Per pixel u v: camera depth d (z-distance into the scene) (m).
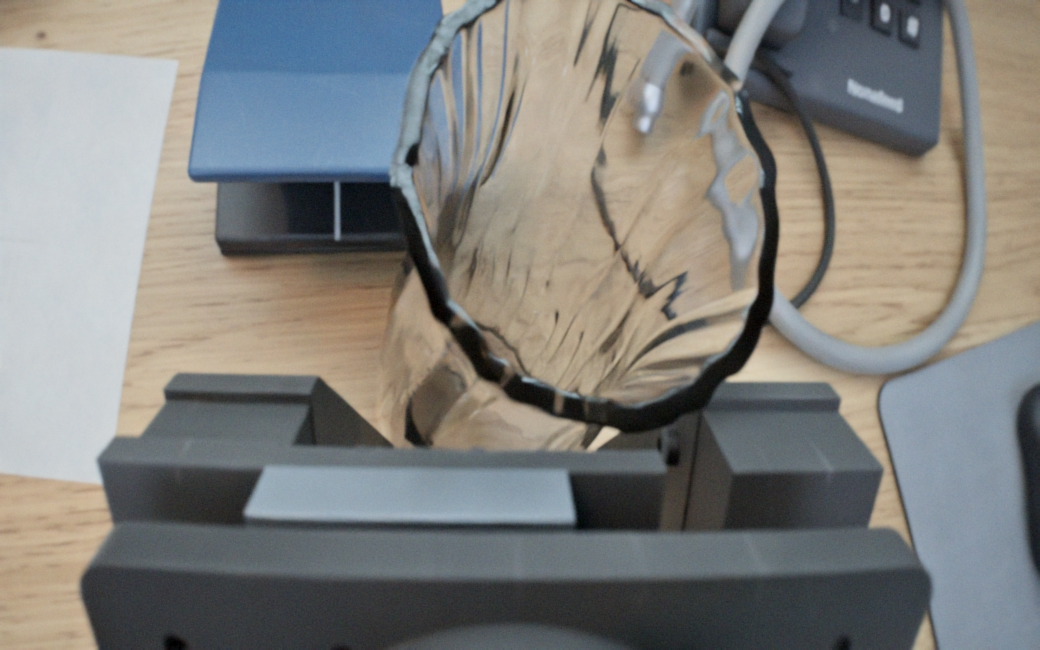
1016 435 0.349
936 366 0.346
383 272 0.297
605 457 0.080
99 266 0.270
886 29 0.355
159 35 0.303
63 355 0.258
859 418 0.331
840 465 0.085
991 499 0.334
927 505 0.323
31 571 0.236
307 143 0.228
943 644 0.306
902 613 0.066
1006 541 0.329
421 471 0.077
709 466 0.093
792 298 0.337
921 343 0.337
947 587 0.314
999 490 0.336
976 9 0.445
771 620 0.066
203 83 0.231
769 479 0.085
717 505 0.090
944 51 0.422
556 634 0.064
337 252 0.292
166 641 0.066
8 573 0.233
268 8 0.259
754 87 0.350
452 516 0.070
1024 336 0.369
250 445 0.080
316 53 0.248
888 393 0.335
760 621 0.066
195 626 0.065
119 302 0.269
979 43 0.435
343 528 0.070
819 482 0.085
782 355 0.330
